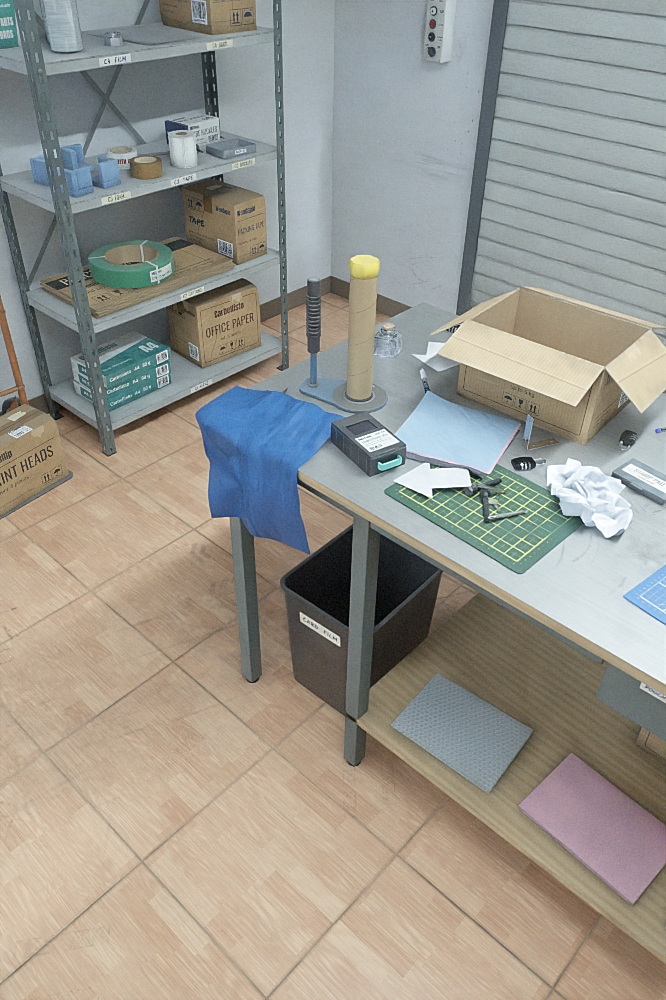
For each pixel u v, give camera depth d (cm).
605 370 146.2
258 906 168.7
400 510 139.2
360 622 162.7
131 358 296.6
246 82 320.2
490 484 143.7
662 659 113.8
